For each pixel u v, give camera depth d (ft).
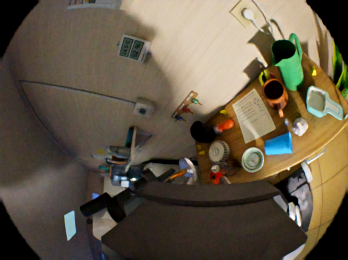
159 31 0.764
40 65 0.521
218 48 0.915
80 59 0.812
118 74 1.146
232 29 0.680
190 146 3.277
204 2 0.467
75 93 1.226
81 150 3.431
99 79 1.145
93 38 0.658
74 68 0.879
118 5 0.333
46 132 2.072
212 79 1.304
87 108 1.566
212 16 0.595
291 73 0.476
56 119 1.643
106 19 0.525
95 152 3.570
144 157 4.041
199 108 1.815
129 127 2.199
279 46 0.462
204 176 1.802
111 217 0.567
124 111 1.760
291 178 1.377
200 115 1.985
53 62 0.638
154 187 0.220
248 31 0.643
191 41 0.870
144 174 0.812
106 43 0.764
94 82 1.164
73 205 4.017
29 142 1.178
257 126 1.119
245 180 1.095
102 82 1.197
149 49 0.931
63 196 3.057
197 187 0.212
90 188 7.885
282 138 0.674
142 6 0.500
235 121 1.474
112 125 2.091
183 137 2.722
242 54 0.926
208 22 0.662
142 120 2.022
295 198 1.035
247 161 1.131
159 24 0.696
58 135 2.304
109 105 1.592
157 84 1.357
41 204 1.077
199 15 0.605
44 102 1.114
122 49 0.834
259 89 1.123
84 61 0.857
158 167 3.834
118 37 0.744
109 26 0.606
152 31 0.756
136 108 1.562
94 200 0.577
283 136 0.669
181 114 1.936
